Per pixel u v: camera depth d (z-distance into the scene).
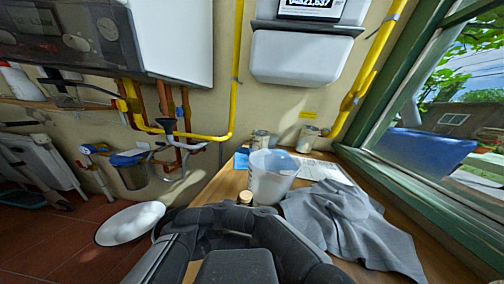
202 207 0.087
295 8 0.254
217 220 0.082
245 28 0.408
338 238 0.176
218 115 0.557
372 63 0.335
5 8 0.218
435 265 0.159
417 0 0.336
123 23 0.208
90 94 0.590
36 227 0.713
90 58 0.240
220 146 0.586
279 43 0.292
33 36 0.235
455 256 0.174
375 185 0.331
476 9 0.240
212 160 0.680
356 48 0.396
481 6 0.233
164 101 0.318
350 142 0.478
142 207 0.855
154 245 0.059
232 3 0.385
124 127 0.653
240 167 0.336
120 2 0.194
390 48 0.386
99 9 0.203
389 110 0.395
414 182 0.255
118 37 0.214
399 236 0.182
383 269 0.147
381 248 0.158
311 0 0.245
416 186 0.240
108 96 0.583
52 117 0.683
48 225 0.730
